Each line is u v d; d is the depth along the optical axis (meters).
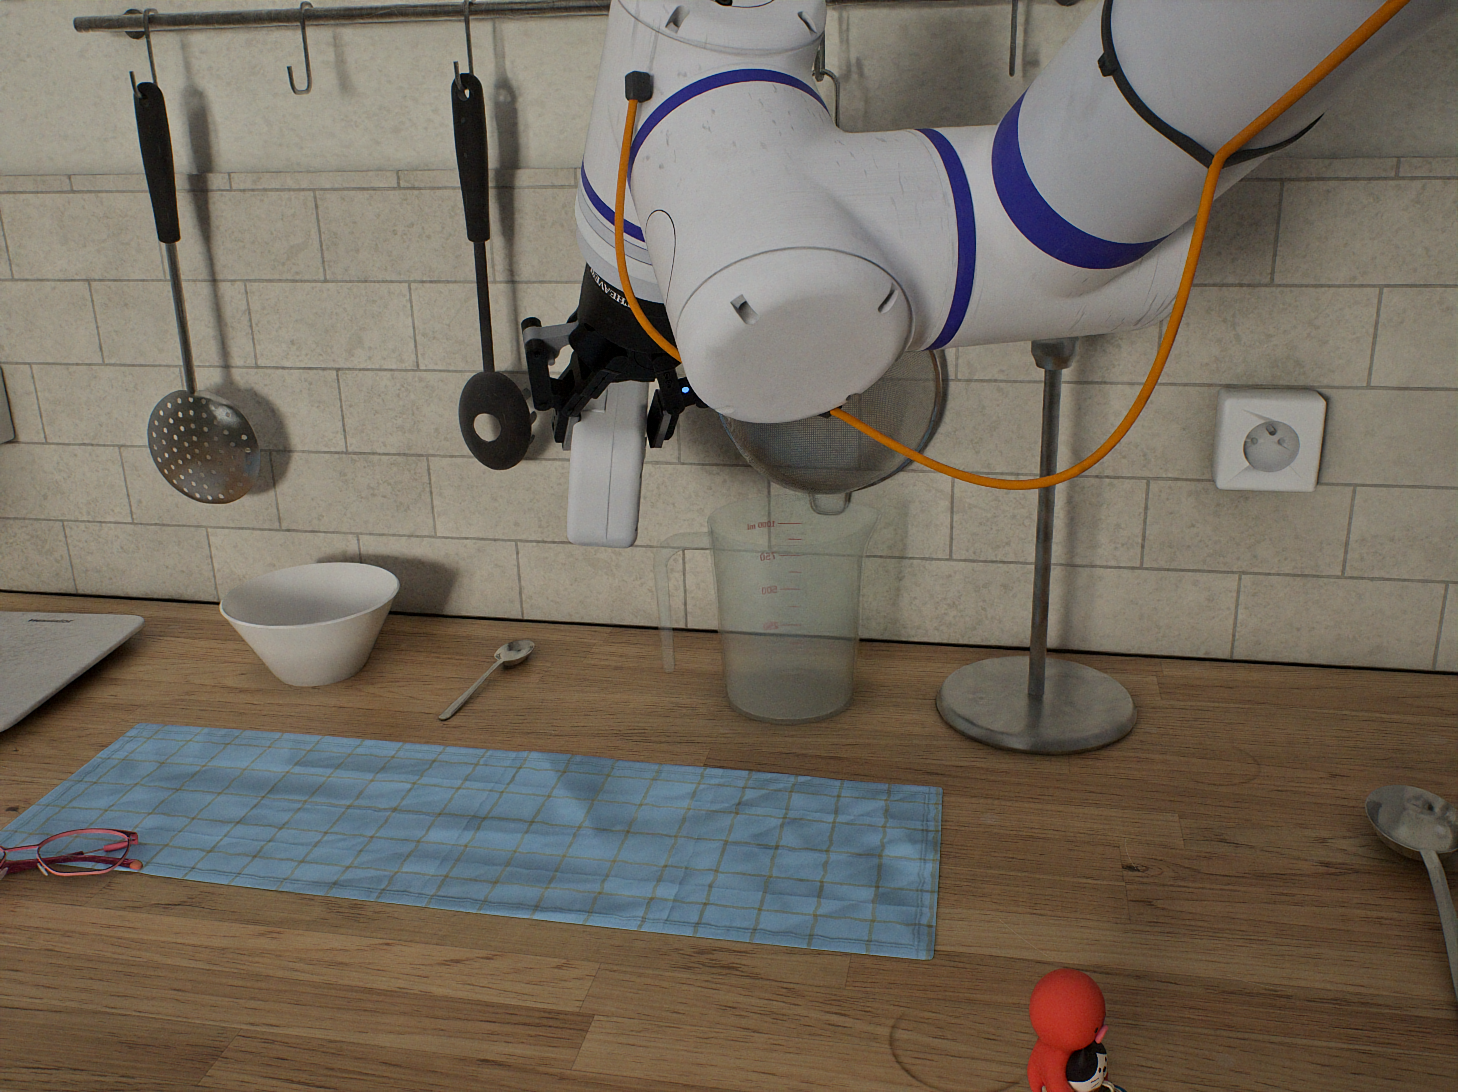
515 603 1.212
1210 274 1.001
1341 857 0.830
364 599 1.163
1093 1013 0.596
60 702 1.086
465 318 1.131
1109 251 0.562
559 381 0.848
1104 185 0.521
